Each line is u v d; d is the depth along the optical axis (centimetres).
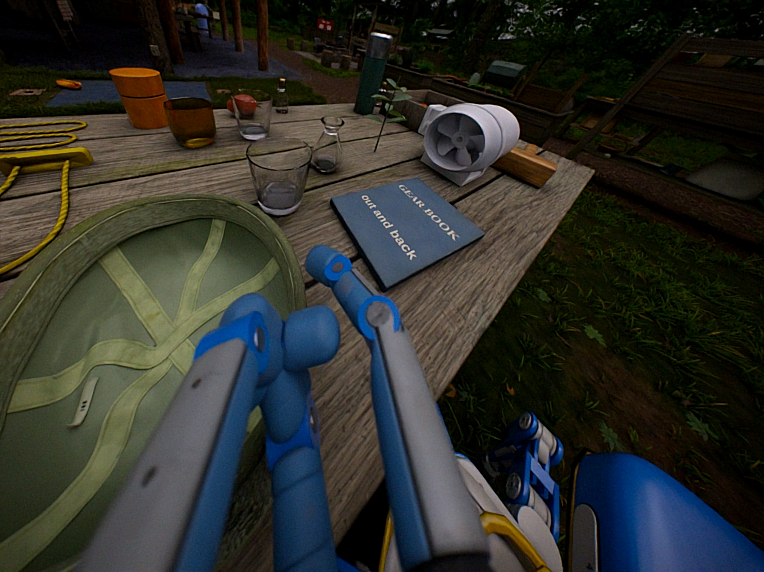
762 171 155.8
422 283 24.7
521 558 33.5
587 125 329.8
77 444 11.5
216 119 52.7
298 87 224.9
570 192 49.8
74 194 27.5
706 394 79.5
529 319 92.7
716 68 155.9
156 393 13.6
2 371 10.7
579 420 67.9
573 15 880.4
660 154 375.7
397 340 7.2
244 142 45.4
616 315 100.9
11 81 131.3
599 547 15.9
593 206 184.3
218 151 41.0
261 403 7.9
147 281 19.3
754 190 158.5
